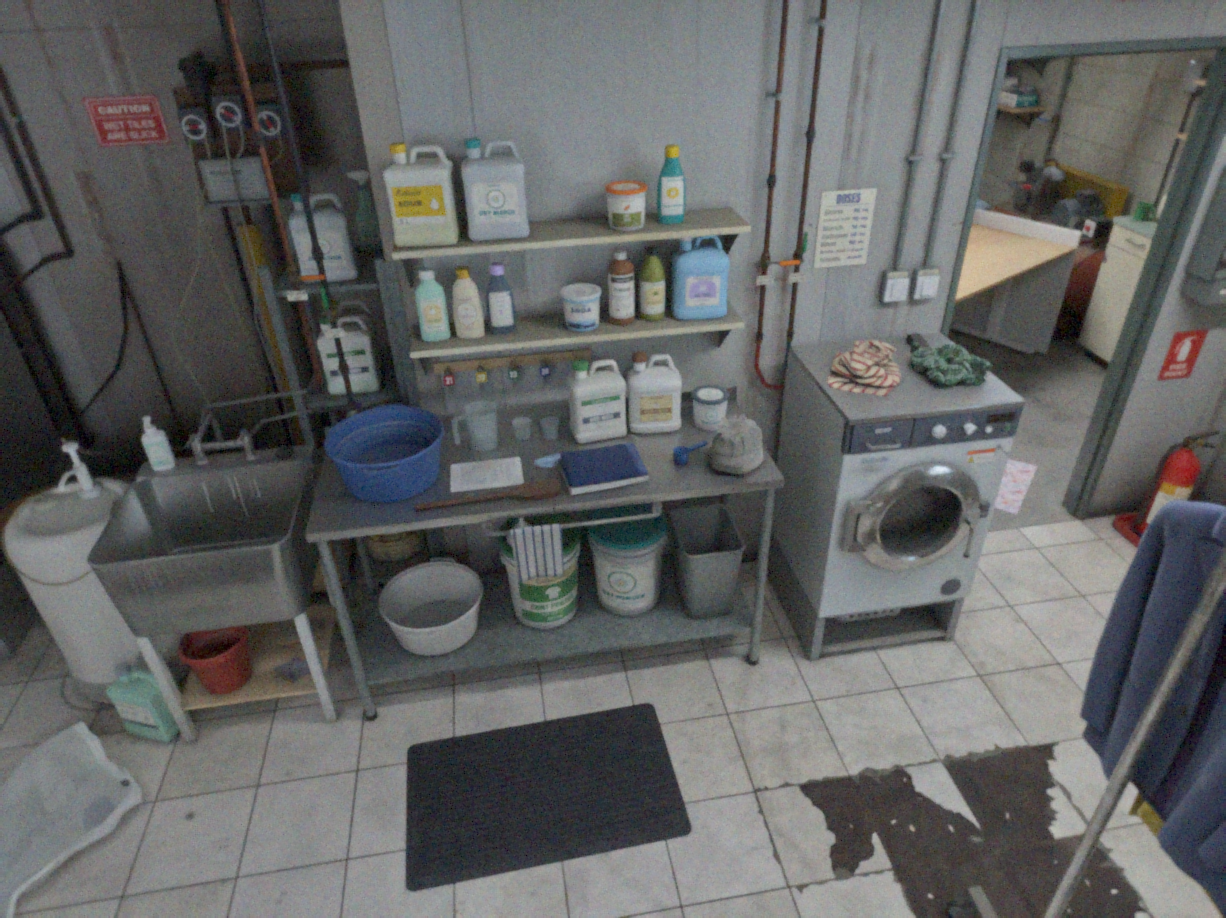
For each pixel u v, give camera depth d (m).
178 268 3.912
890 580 2.983
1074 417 4.711
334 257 2.772
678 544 3.061
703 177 2.726
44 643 3.370
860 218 2.892
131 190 3.697
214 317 4.065
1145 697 1.668
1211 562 1.484
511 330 2.761
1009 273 4.652
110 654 2.955
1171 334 3.399
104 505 2.899
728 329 2.922
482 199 2.473
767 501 2.751
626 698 3.053
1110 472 3.768
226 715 3.031
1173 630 1.585
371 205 3.026
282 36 3.475
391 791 2.743
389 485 2.570
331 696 2.945
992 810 2.637
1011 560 3.664
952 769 2.769
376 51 2.373
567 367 3.021
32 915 2.420
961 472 2.719
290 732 2.958
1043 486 4.140
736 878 2.461
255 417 4.388
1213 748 1.566
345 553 3.678
